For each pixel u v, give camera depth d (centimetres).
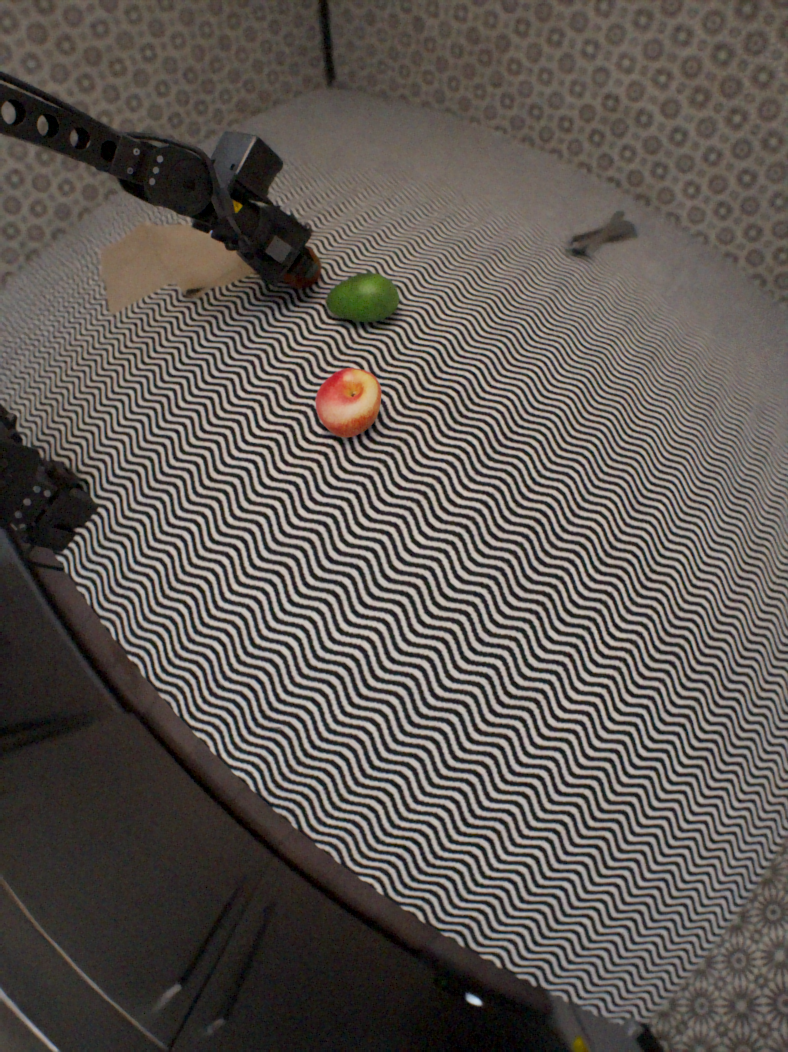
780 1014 16.4
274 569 40.3
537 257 52.3
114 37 34.0
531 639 38.7
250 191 32.2
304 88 68.9
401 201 55.7
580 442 44.1
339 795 34.8
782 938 22.6
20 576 94.9
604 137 52.0
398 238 52.9
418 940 84.3
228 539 41.0
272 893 69.6
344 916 76.4
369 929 76.7
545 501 42.3
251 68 56.2
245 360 46.8
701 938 28.9
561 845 33.2
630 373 46.9
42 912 32.4
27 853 38.1
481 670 37.9
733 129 36.1
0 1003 18.6
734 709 36.3
